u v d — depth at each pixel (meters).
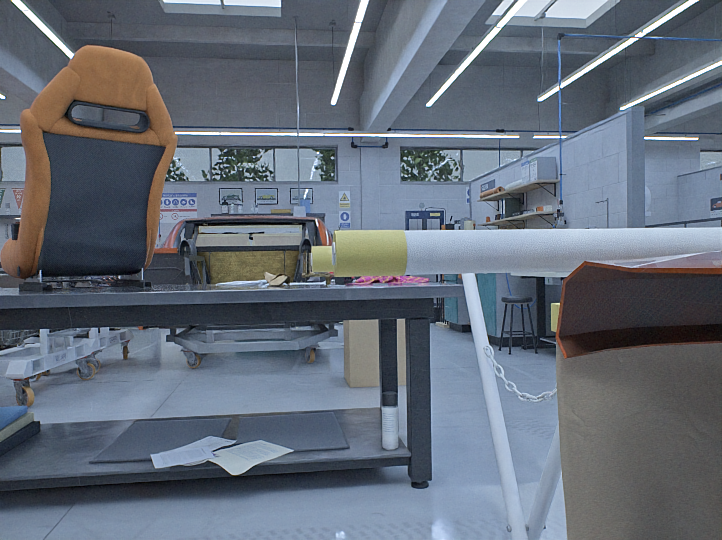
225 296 2.073
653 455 0.576
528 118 10.820
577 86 10.934
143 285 2.475
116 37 8.588
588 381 0.564
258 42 8.873
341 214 10.400
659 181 11.173
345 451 2.265
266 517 2.013
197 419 2.756
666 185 11.194
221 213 10.138
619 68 10.685
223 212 9.926
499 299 5.950
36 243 2.239
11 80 6.701
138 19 8.457
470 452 2.666
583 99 10.953
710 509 0.575
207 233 5.542
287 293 2.101
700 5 8.317
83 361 4.555
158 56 9.946
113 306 2.097
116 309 2.098
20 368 3.659
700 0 8.156
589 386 0.564
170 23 8.614
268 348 4.764
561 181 5.886
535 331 6.004
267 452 2.247
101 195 2.309
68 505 2.145
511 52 10.049
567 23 9.000
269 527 1.936
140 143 2.325
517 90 10.786
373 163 10.403
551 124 10.879
